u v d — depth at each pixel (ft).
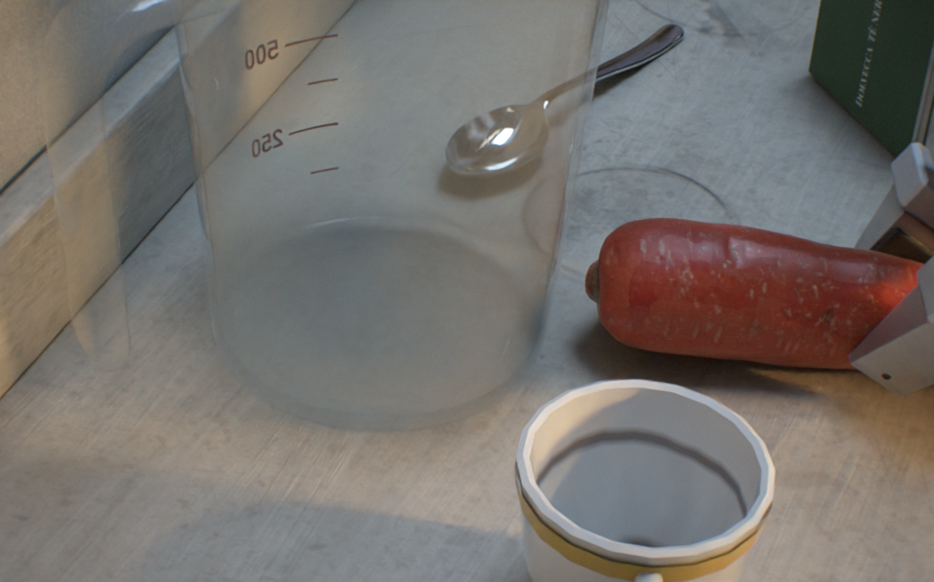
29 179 1.790
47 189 1.779
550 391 1.837
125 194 1.924
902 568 1.673
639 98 2.258
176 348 1.862
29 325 1.804
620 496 1.638
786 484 1.750
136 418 1.780
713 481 1.592
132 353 1.853
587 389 1.577
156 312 1.904
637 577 1.445
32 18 1.754
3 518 1.671
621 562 1.443
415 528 1.684
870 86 2.193
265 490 1.713
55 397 1.798
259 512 1.691
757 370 1.876
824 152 2.186
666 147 2.179
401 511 1.700
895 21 2.118
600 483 1.630
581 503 1.629
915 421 1.827
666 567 1.440
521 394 1.831
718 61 2.333
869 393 1.856
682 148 2.179
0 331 1.753
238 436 1.767
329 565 1.644
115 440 1.755
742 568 1.516
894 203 1.902
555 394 1.834
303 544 1.663
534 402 1.823
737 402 1.837
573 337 1.903
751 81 2.300
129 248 1.966
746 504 1.541
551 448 1.574
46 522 1.669
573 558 1.462
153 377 1.826
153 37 1.997
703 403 1.573
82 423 1.771
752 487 1.531
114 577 1.622
